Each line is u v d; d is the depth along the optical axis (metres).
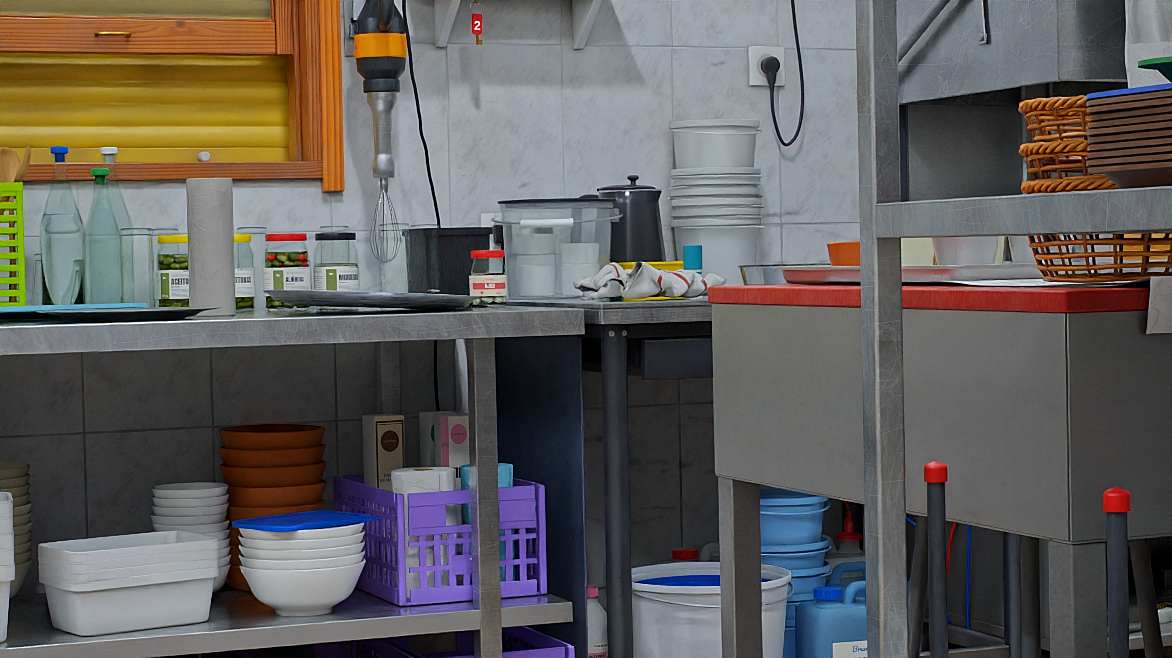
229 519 4.220
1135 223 1.582
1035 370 2.150
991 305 2.214
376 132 4.399
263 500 4.180
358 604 4.022
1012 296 2.178
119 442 4.362
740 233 4.641
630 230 4.531
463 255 4.282
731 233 4.632
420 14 4.571
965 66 4.555
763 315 2.688
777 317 2.654
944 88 4.633
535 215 4.661
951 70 4.605
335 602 3.905
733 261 4.641
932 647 1.955
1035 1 4.313
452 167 4.602
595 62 4.714
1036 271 2.494
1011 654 4.257
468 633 4.408
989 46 4.469
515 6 4.646
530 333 3.883
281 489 4.176
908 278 2.548
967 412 2.267
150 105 4.541
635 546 4.769
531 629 4.259
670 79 4.778
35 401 4.301
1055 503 2.125
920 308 2.344
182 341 3.660
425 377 4.589
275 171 4.451
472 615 3.930
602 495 4.739
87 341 3.603
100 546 3.898
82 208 4.327
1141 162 1.754
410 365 4.577
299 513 4.019
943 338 2.305
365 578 4.161
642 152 4.757
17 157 4.149
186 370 4.408
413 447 4.583
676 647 4.106
